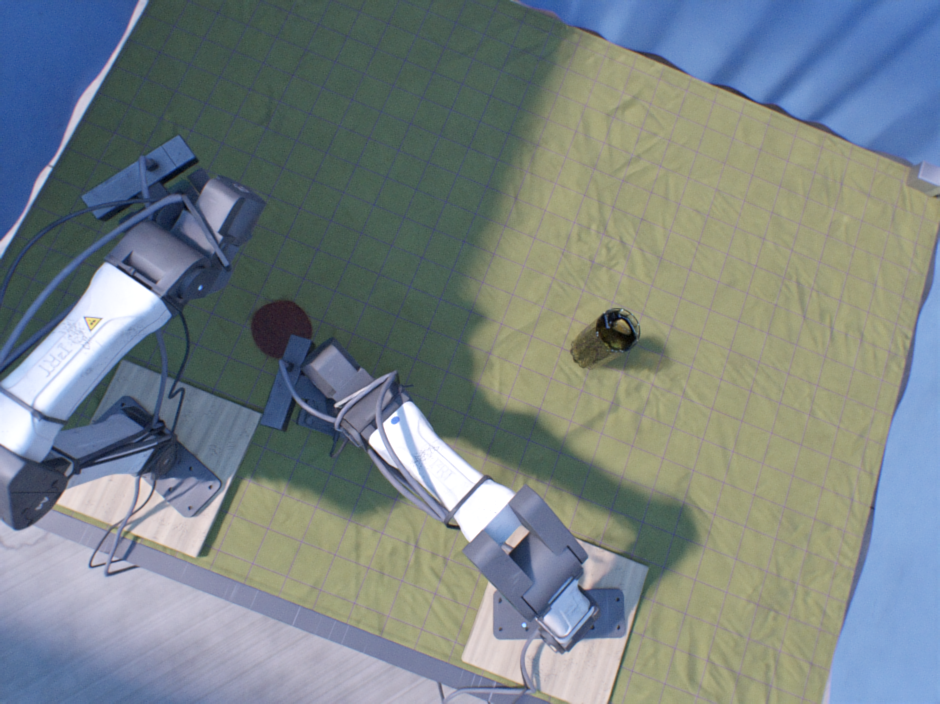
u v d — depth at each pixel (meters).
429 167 1.196
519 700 1.050
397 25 1.241
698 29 1.192
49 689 1.610
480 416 1.123
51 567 1.660
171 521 1.026
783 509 1.148
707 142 1.264
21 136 1.039
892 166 1.297
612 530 1.111
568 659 1.049
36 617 1.636
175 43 1.189
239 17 1.211
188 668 1.650
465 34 1.253
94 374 0.655
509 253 1.182
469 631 1.058
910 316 1.241
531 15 1.275
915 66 1.100
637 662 1.076
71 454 0.726
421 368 1.127
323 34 1.222
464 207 1.189
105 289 0.652
